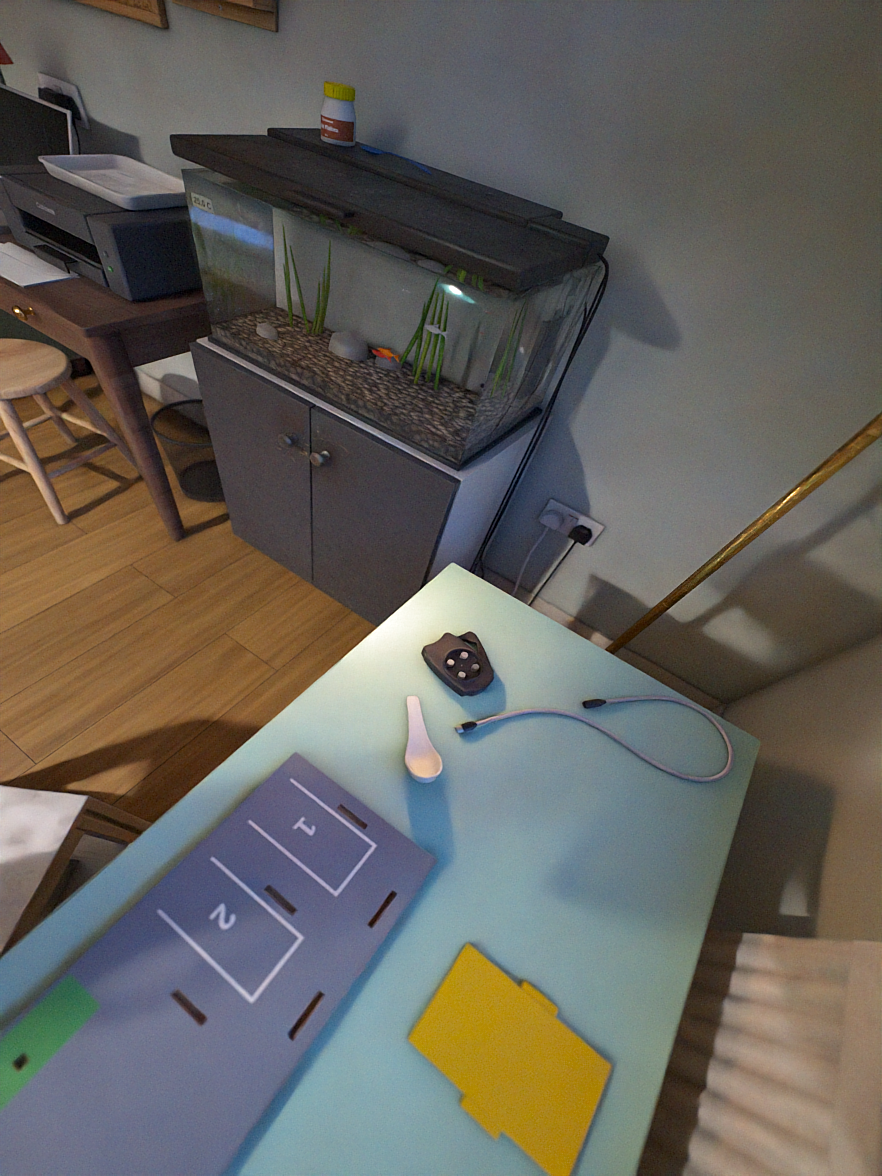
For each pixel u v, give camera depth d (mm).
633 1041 503
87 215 886
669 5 596
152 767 1076
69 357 1836
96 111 1189
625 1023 511
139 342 1028
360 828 581
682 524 1039
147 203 935
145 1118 411
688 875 616
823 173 615
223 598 1392
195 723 1153
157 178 1039
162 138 1134
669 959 555
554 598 1419
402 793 625
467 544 1174
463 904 557
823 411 774
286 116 942
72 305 940
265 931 504
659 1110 552
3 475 1559
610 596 1291
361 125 878
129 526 1507
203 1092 426
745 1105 481
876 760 741
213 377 1005
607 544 1184
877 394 724
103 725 1117
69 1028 437
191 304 1023
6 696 1124
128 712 1144
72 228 924
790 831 791
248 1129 416
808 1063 454
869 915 585
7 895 572
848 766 782
